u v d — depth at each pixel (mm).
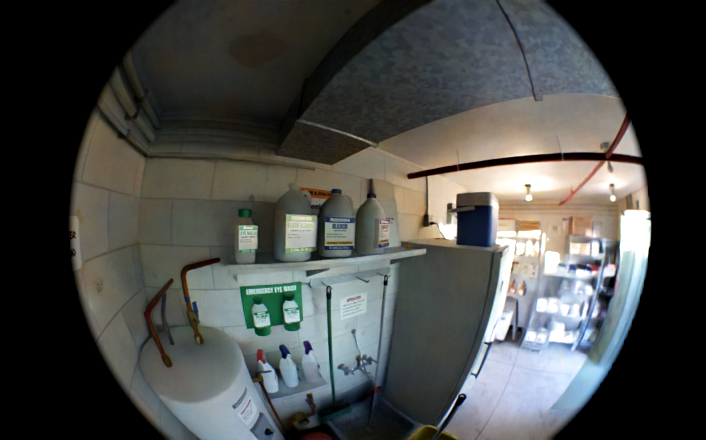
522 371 1102
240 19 163
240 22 174
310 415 760
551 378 629
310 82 441
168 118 401
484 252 796
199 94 404
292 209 610
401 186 1320
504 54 143
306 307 887
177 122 410
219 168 620
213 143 586
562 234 1643
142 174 356
